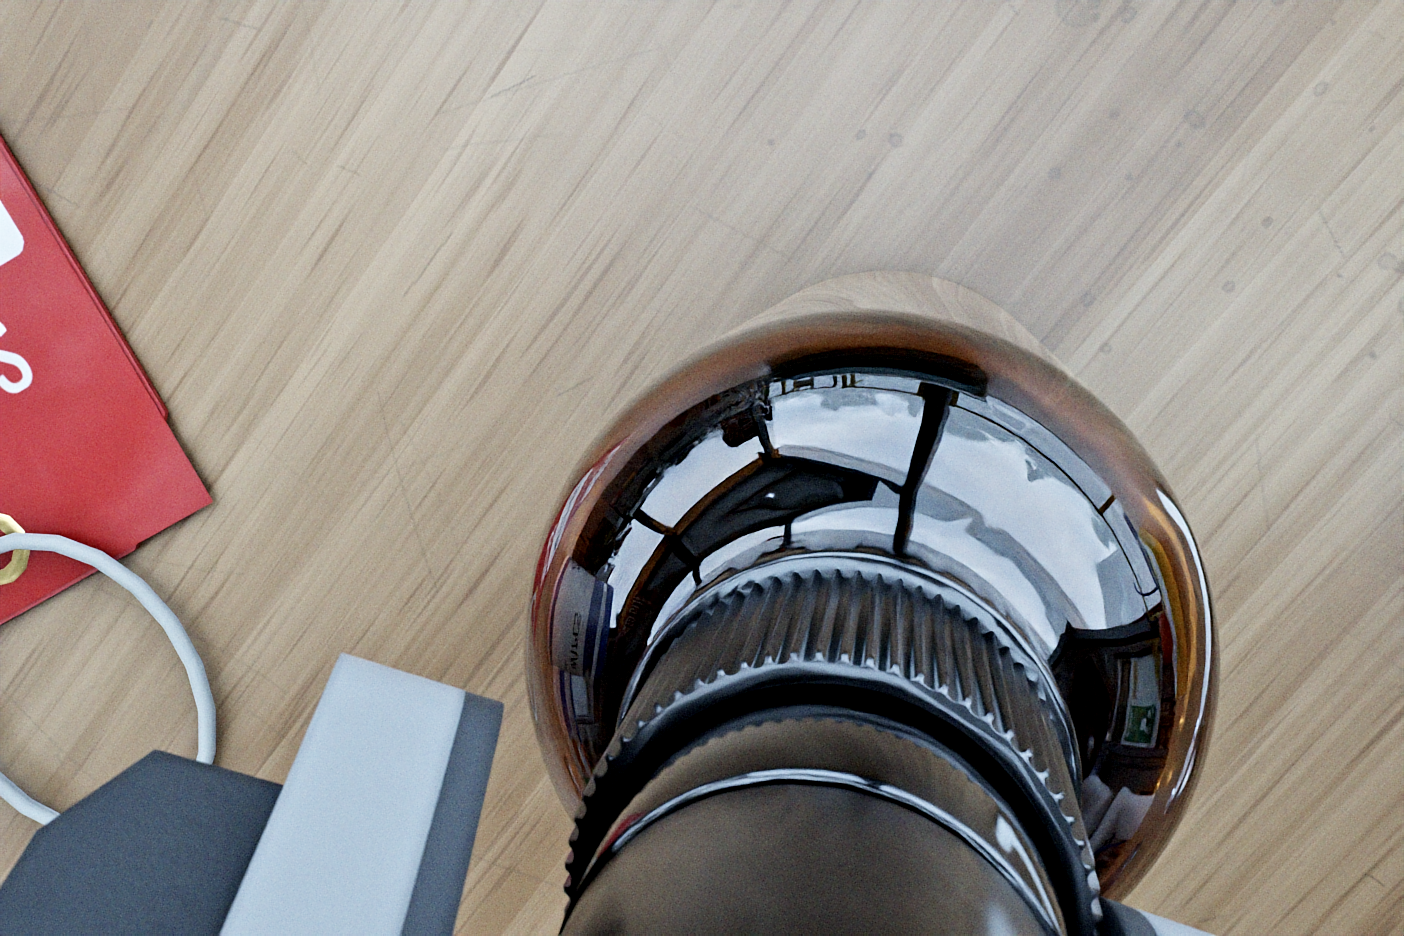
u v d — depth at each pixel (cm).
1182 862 17.9
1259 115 16.4
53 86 18.5
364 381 18.5
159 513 19.0
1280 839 17.6
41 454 19.1
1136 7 16.4
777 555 7.3
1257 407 16.9
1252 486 17.0
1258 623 17.3
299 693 19.3
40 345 18.9
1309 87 16.3
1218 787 17.7
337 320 18.4
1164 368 17.0
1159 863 17.9
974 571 7.7
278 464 18.8
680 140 17.4
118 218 18.6
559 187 17.7
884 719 5.6
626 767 6.0
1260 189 16.5
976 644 6.7
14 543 19.0
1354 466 16.8
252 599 19.2
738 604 7.1
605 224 17.7
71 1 18.3
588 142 17.6
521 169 17.7
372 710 5.4
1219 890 17.9
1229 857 17.8
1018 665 7.1
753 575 7.3
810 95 17.1
